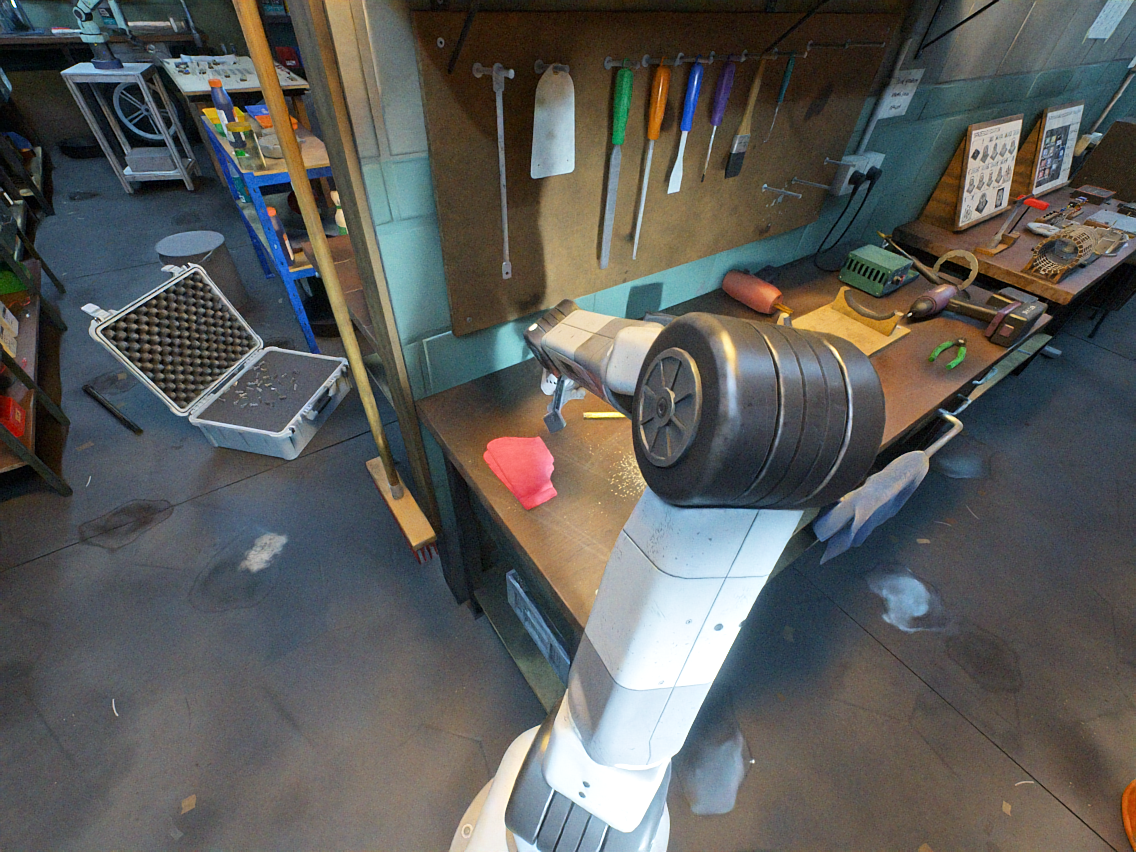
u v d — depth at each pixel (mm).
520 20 653
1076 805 1276
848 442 228
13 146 3716
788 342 231
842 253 1559
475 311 896
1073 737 1392
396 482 1123
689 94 829
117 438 2016
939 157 1677
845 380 230
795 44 963
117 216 3534
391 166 685
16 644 1427
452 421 919
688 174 1004
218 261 2567
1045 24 1551
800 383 219
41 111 4408
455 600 1591
